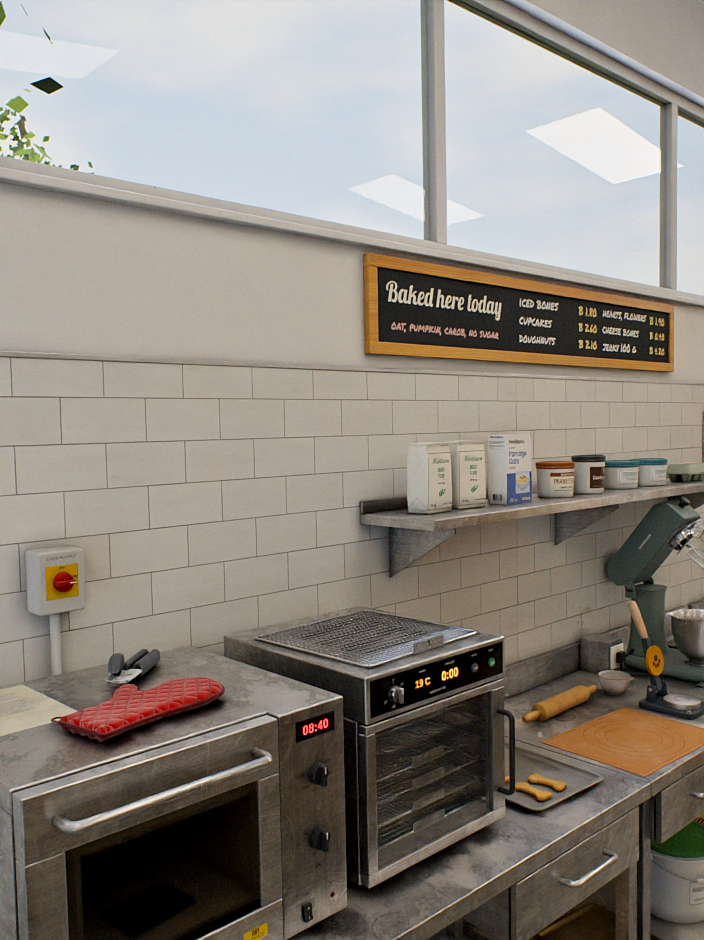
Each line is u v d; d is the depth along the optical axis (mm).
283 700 1536
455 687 1796
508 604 2869
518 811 2011
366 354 2392
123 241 1876
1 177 1664
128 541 1897
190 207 1955
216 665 1771
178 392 1972
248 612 2129
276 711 1477
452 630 1942
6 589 1715
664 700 2696
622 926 2179
